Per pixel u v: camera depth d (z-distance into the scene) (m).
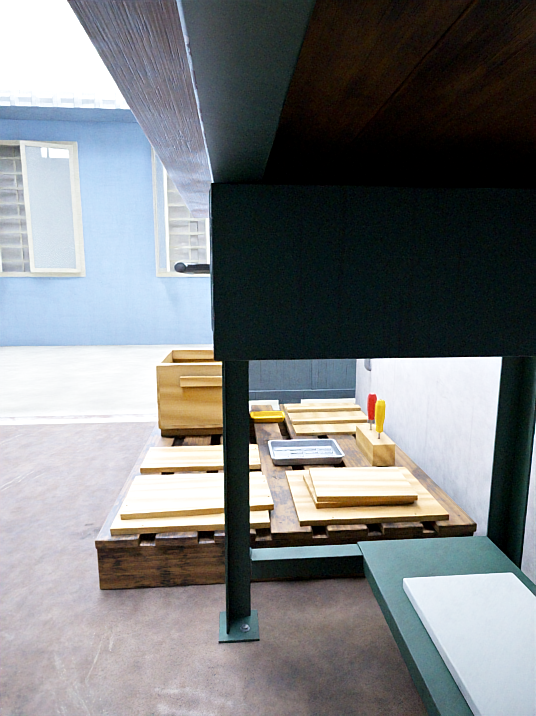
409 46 0.228
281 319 0.367
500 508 0.939
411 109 0.311
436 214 0.363
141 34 0.217
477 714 0.545
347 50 0.232
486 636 0.653
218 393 1.613
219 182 0.356
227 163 0.299
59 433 2.083
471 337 0.382
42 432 2.097
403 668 0.815
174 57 0.239
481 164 0.457
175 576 1.031
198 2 0.127
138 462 1.419
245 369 0.849
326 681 0.789
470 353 0.384
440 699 0.576
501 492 0.933
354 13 0.200
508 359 0.887
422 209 0.361
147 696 0.761
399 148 0.402
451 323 0.379
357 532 1.038
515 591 0.747
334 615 0.945
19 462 1.748
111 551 1.009
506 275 0.376
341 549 0.906
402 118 0.328
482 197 0.364
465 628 0.668
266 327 0.367
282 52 0.154
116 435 2.055
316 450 1.508
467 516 1.091
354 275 0.366
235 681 0.789
